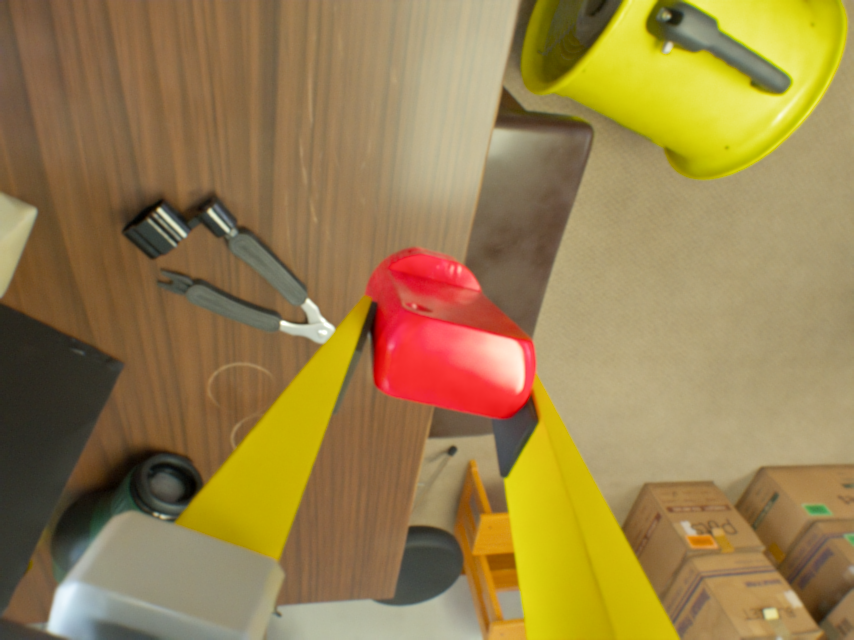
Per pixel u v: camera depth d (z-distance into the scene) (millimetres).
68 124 363
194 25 345
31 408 374
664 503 2038
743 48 828
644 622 77
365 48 368
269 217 418
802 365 1913
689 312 1699
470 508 1926
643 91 942
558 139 596
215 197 393
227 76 363
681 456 2069
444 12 365
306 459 79
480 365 123
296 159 399
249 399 506
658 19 829
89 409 405
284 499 71
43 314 429
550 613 90
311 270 447
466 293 166
